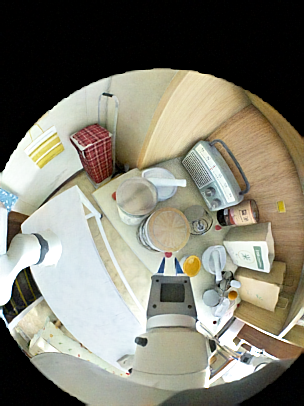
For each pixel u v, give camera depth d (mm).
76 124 233
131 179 164
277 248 271
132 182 165
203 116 107
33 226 250
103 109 245
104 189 237
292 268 217
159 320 103
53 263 294
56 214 311
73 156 528
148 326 105
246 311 414
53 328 315
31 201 429
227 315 400
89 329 362
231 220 317
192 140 221
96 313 386
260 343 313
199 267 298
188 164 290
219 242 388
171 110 78
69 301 335
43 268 283
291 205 144
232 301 431
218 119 120
